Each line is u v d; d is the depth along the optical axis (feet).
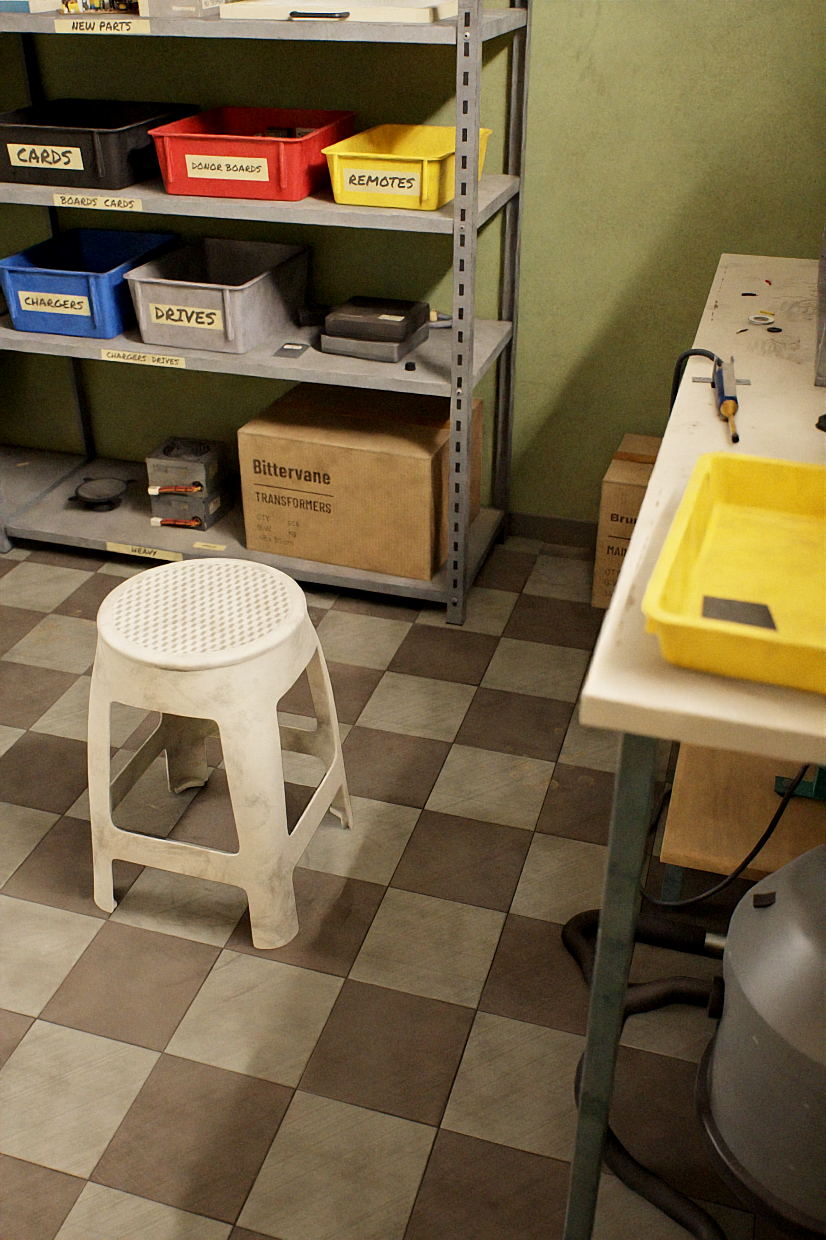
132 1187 4.815
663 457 4.175
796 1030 4.064
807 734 2.781
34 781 7.064
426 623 8.620
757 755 6.601
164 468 9.171
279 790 5.603
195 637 5.416
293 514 8.742
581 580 9.166
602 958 3.485
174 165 7.598
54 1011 5.586
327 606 8.834
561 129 8.131
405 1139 5.000
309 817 6.009
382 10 6.820
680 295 8.452
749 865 5.841
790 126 7.702
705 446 4.260
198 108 8.818
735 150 7.871
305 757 7.257
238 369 8.082
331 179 7.395
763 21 7.451
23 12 7.486
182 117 8.396
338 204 7.483
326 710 6.407
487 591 9.024
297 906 6.171
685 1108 5.125
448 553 8.306
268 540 8.941
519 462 9.489
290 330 8.659
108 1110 5.125
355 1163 4.905
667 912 6.128
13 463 10.486
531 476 9.519
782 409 4.574
